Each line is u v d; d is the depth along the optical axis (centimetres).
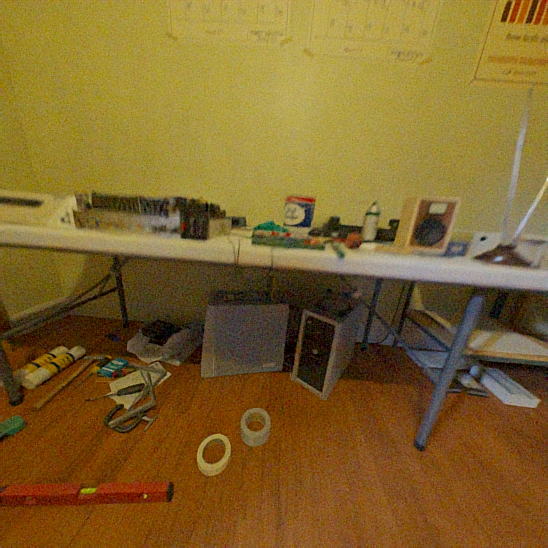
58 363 97.1
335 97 104.4
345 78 101.9
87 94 109.6
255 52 100.7
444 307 134.1
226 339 97.7
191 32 99.7
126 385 93.4
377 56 98.7
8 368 77.5
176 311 143.7
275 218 123.2
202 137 112.7
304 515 57.7
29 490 54.6
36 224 58.0
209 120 110.2
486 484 68.2
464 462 74.1
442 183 113.2
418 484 66.8
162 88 107.1
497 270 49.2
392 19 94.6
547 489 68.2
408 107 104.0
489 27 93.7
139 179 120.8
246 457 70.4
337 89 103.4
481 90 100.5
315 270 51.5
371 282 131.8
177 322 146.0
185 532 53.0
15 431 71.7
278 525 55.5
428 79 100.3
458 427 87.1
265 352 104.5
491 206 115.3
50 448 68.5
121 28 100.7
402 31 95.6
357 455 73.6
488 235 80.5
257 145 112.5
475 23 93.6
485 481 69.0
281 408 89.3
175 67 104.2
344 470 68.9
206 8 96.8
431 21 94.1
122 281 140.6
